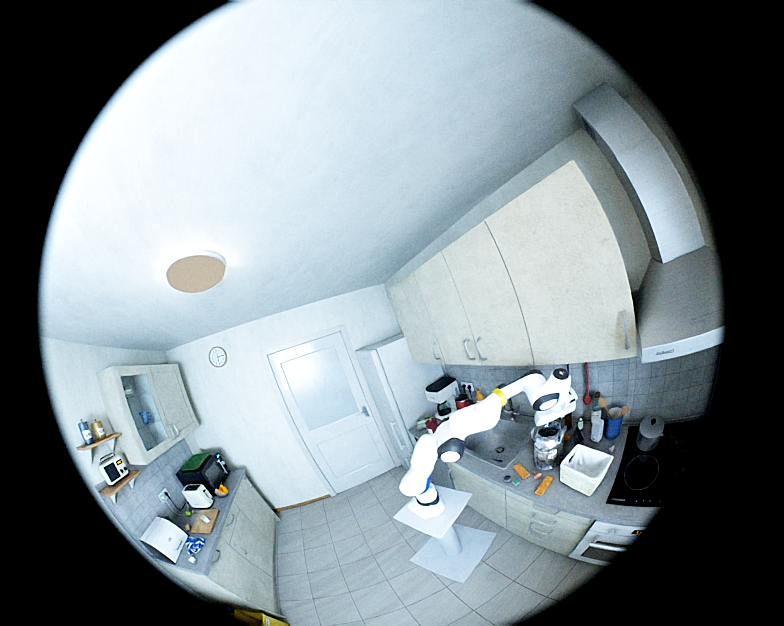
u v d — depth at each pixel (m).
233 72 0.093
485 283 0.881
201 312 1.061
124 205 0.145
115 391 0.359
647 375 0.285
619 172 0.221
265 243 0.750
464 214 1.173
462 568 0.438
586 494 0.237
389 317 2.537
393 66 0.199
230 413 1.597
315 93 0.233
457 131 0.445
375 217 0.911
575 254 0.453
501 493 0.676
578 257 0.445
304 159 0.425
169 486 0.486
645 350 0.183
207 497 0.655
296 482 1.651
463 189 0.846
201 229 0.456
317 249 1.024
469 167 0.663
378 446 2.128
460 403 1.418
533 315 0.683
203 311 1.065
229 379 1.688
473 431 0.571
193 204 0.346
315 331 2.172
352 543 0.940
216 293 0.940
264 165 0.380
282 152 0.367
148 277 0.434
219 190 0.368
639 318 0.272
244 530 0.633
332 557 0.749
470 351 1.097
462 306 1.067
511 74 0.178
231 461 1.423
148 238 0.304
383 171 0.594
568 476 0.377
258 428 1.684
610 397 0.494
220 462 1.125
